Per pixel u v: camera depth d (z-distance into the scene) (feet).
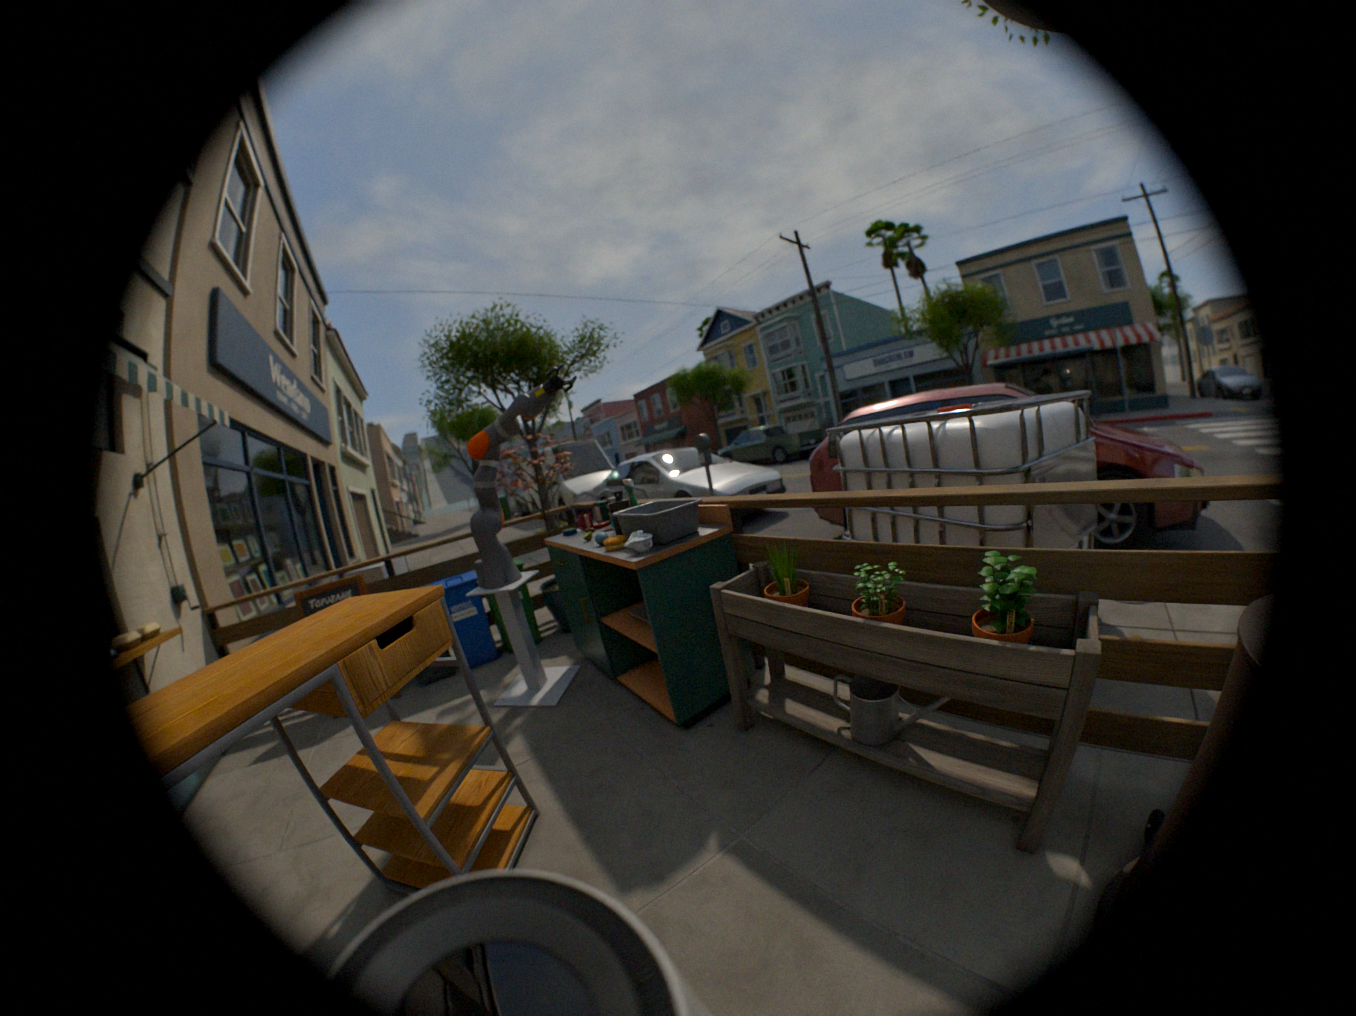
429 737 3.357
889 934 1.745
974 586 3.301
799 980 1.577
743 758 4.440
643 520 5.395
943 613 3.345
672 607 5.094
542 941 0.473
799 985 1.535
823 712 4.306
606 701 6.351
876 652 3.098
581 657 8.215
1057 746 1.778
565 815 3.798
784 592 4.365
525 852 3.201
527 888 0.602
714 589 4.757
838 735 3.833
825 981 1.515
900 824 2.802
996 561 2.418
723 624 4.779
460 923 0.478
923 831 2.615
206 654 4.664
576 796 4.128
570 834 3.489
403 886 2.418
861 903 2.116
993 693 2.226
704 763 4.487
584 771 4.608
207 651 4.736
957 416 4.082
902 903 1.976
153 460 3.854
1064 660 1.776
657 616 4.949
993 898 1.647
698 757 4.623
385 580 8.245
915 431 5.216
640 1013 0.330
